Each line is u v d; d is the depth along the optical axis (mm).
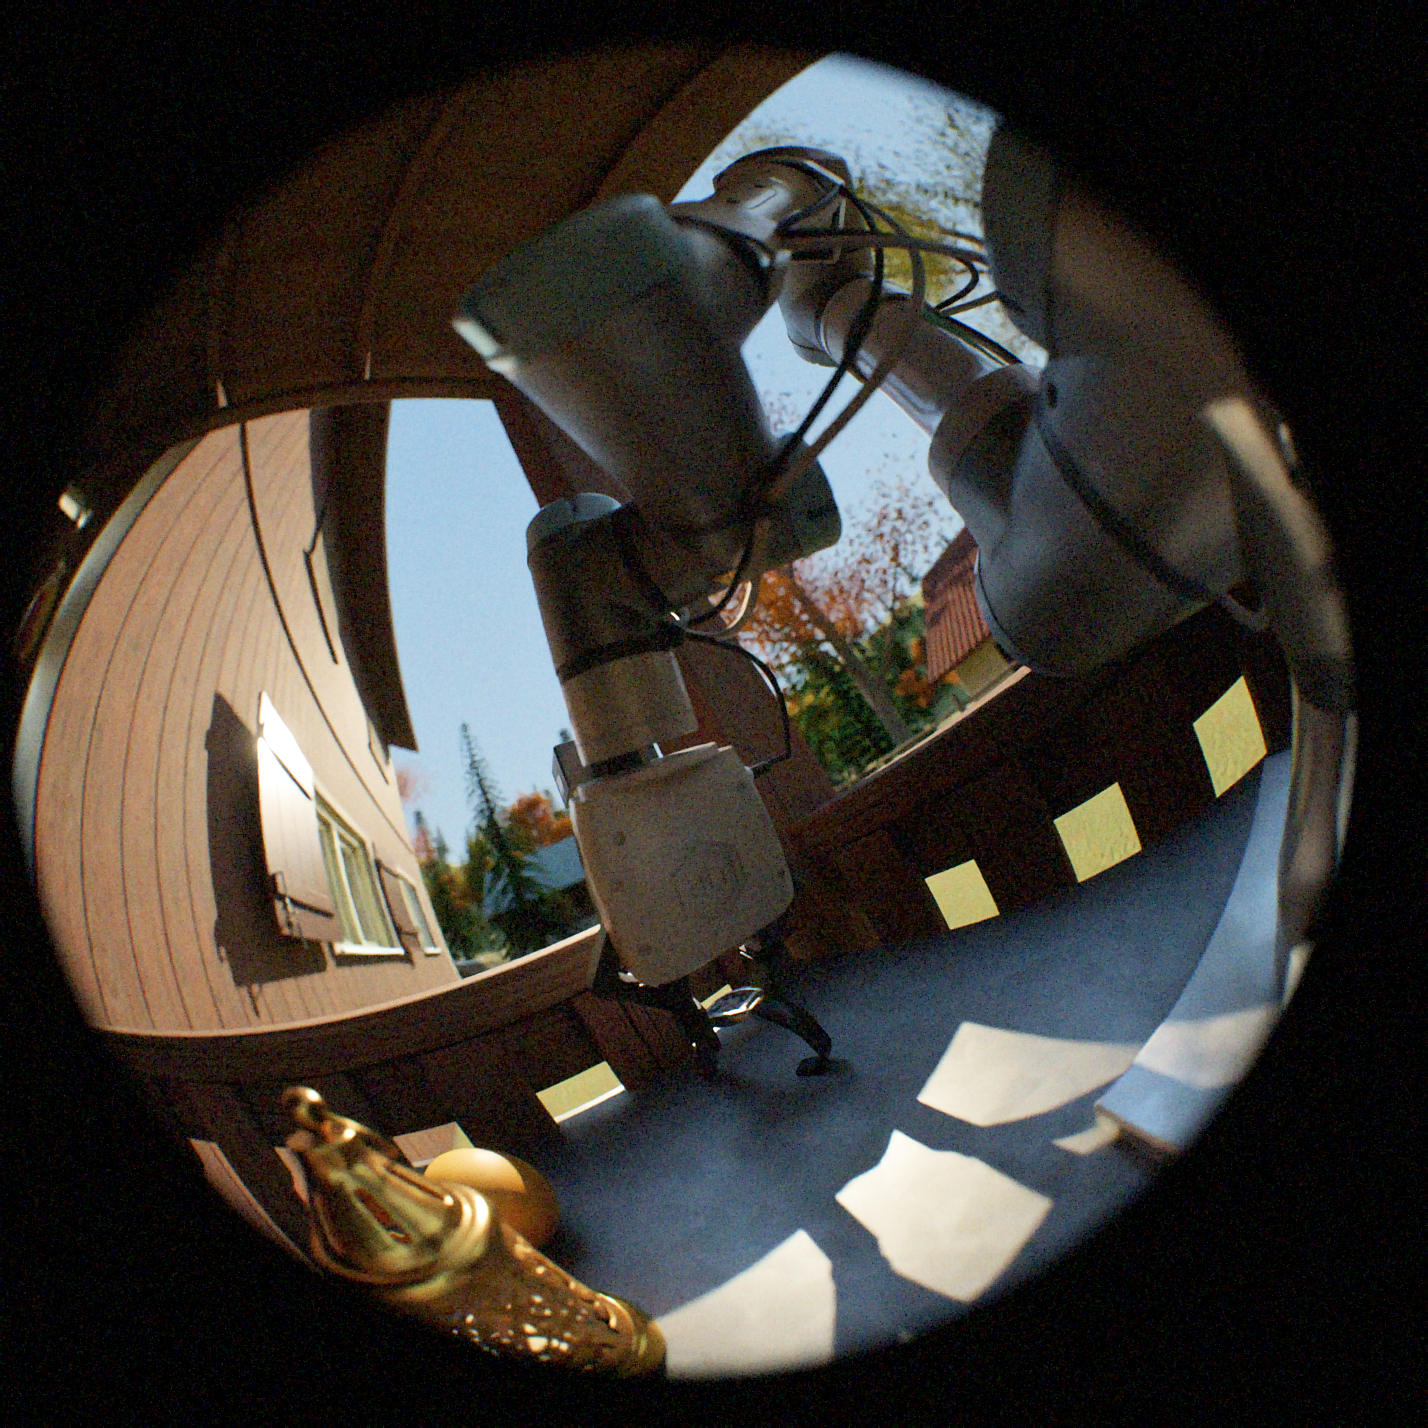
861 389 89
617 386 74
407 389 776
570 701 182
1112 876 117
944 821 268
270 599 1183
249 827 745
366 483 2623
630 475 112
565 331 55
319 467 1799
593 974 161
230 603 763
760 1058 196
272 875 705
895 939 292
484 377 1037
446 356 869
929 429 131
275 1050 90
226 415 359
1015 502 93
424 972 2635
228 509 633
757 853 189
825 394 98
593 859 159
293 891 803
